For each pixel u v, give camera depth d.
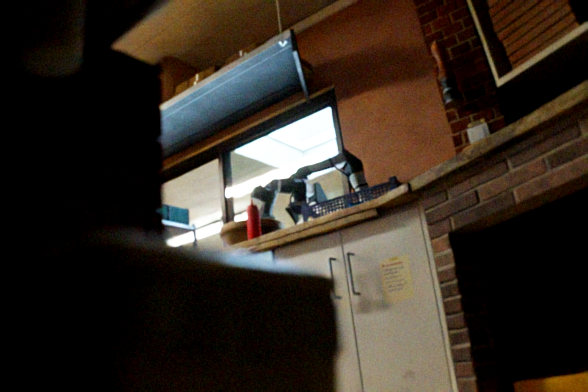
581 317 1.594
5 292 0.306
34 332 0.263
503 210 1.322
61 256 0.270
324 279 0.401
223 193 3.203
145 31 2.958
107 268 0.254
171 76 3.126
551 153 1.203
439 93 2.392
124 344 0.245
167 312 0.265
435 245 1.509
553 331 1.554
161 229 0.703
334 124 2.793
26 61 0.428
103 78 0.708
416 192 1.576
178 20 2.907
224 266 0.314
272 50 2.543
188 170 3.595
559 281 1.667
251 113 3.116
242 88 2.843
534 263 1.631
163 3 0.555
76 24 0.440
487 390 1.320
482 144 1.346
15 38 0.076
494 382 1.343
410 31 2.575
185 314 0.281
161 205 0.718
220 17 2.928
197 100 2.907
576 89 1.112
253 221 2.107
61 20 0.426
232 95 2.900
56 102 0.641
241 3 2.835
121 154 0.692
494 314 1.446
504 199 1.310
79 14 0.446
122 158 0.693
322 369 0.371
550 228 1.592
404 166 2.420
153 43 3.075
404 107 2.495
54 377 0.256
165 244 0.285
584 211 1.442
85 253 0.258
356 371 1.634
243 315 0.319
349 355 1.664
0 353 0.281
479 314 1.415
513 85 2.002
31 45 0.410
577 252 1.640
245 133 3.192
